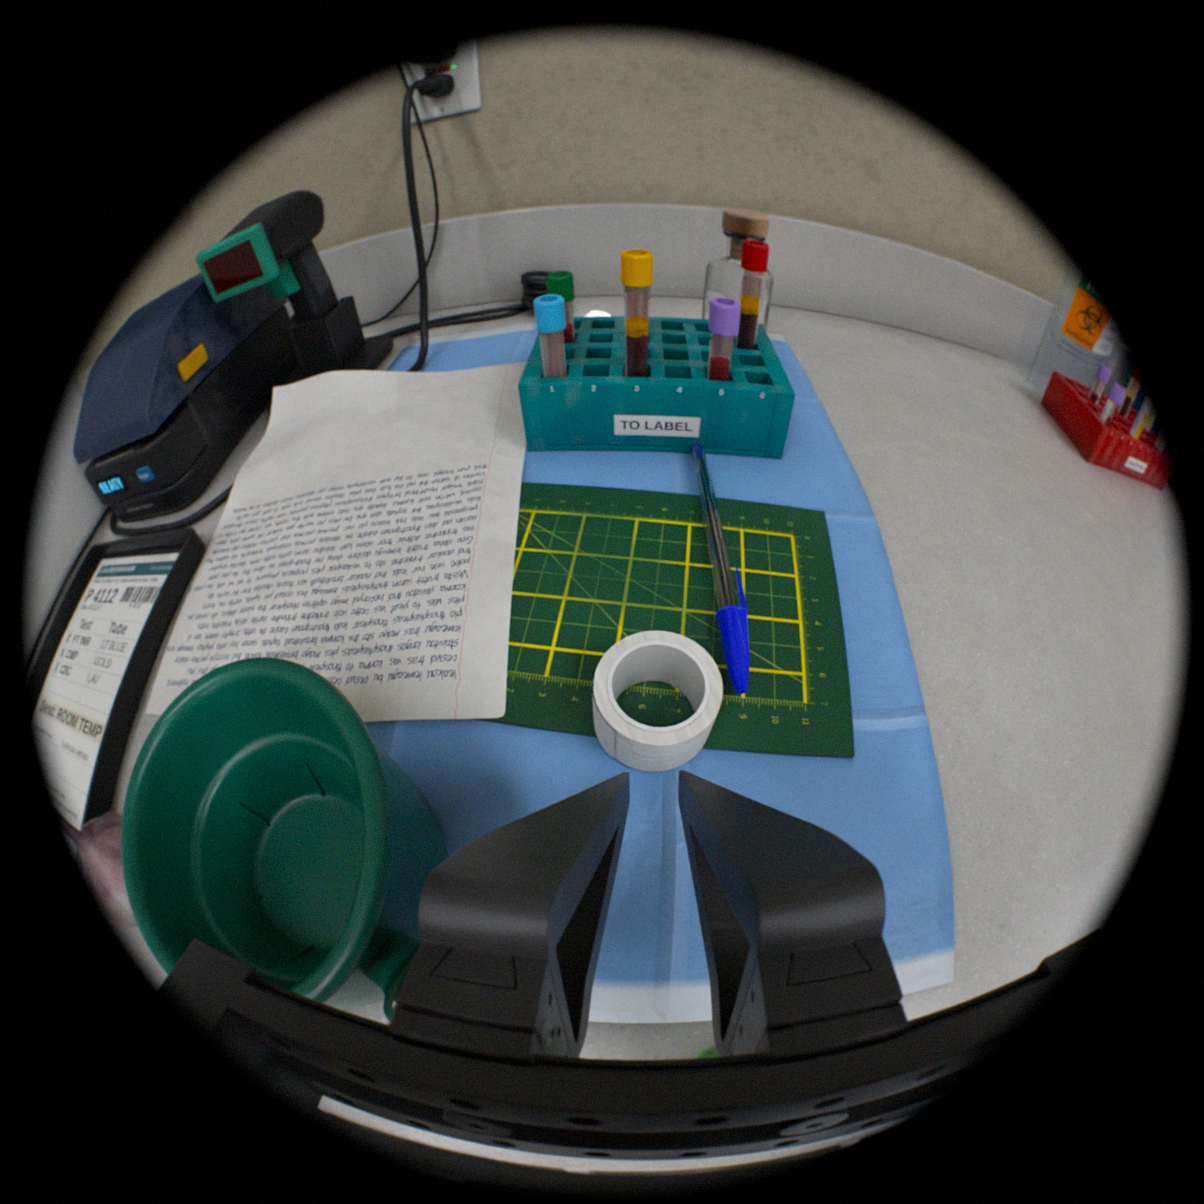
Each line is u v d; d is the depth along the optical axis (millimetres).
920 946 136
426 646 215
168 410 244
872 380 357
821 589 228
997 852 153
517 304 422
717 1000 81
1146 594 226
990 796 168
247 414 341
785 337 396
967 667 205
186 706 134
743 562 238
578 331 297
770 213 371
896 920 144
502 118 302
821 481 276
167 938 89
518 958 61
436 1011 51
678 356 283
